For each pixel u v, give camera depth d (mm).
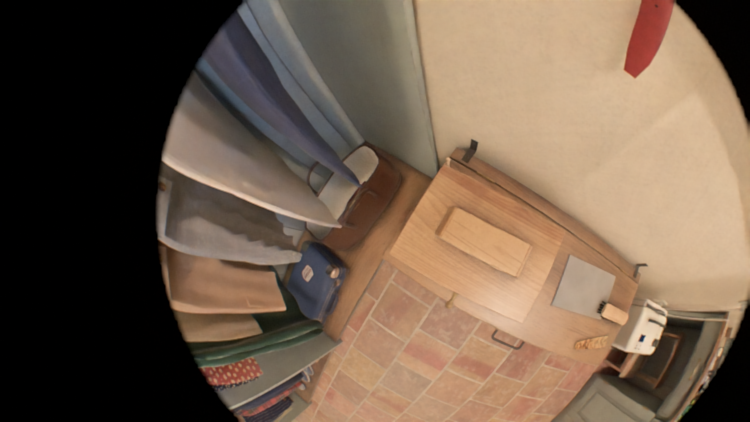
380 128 697
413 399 705
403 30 209
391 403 685
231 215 160
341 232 676
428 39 249
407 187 928
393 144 794
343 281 809
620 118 190
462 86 338
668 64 59
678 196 183
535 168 458
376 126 699
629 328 417
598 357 397
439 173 403
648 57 60
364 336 798
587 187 384
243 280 199
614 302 445
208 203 100
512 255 328
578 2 79
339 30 227
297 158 613
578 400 623
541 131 335
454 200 390
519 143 410
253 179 151
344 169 293
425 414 673
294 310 501
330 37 253
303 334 416
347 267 807
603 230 481
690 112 74
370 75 377
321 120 628
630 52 74
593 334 422
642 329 374
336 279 721
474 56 252
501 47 211
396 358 778
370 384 715
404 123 552
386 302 853
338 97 598
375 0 144
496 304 344
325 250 795
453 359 789
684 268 262
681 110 88
